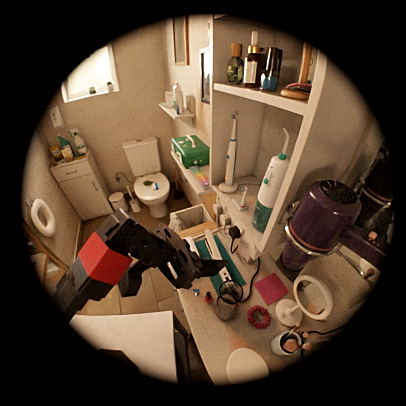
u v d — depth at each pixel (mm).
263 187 378
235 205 537
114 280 195
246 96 309
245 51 381
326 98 187
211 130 492
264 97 268
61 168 1427
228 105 461
